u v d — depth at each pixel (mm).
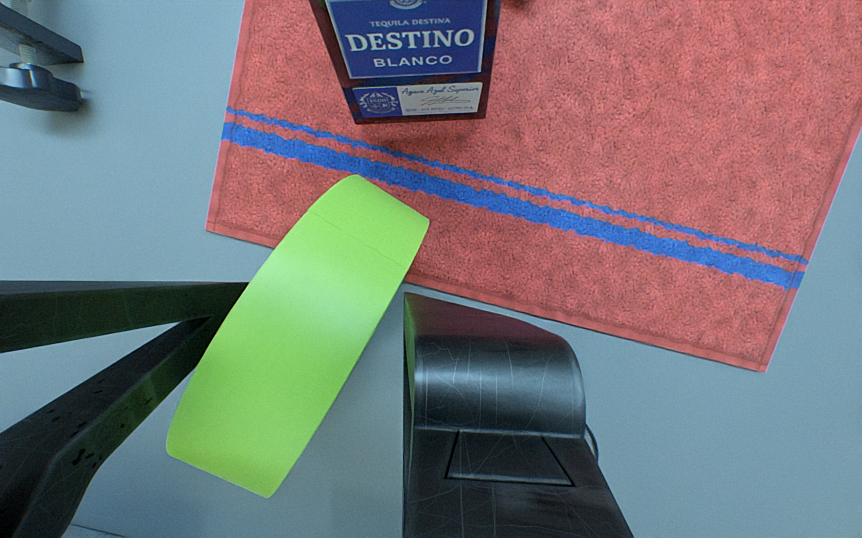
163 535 246
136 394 77
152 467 240
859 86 202
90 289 66
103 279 224
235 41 206
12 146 214
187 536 246
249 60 203
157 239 221
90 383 77
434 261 217
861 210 215
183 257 222
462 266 217
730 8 198
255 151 210
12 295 54
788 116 205
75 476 66
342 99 206
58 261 223
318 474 239
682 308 219
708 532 242
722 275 216
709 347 222
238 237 216
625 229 213
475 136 208
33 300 57
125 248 221
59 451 64
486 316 60
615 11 199
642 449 235
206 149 214
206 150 214
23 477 61
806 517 240
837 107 204
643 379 229
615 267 216
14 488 61
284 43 202
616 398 231
